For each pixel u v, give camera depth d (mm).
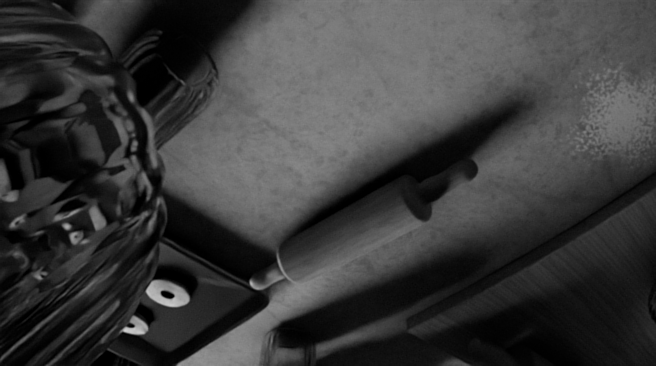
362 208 405
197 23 331
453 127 378
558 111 361
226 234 474
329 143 395
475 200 428
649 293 486
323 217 451
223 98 372
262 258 495
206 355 643
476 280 503
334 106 372
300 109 375
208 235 477
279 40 338
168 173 426
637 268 456
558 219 439
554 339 549
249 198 440
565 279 470
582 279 469
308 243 431
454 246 469
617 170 395
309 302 542
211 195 441
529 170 402
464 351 568
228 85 364
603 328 534
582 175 402
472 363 588
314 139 394
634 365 607
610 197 417
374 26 327
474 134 381
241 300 544
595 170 397
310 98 368
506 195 422
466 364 626
